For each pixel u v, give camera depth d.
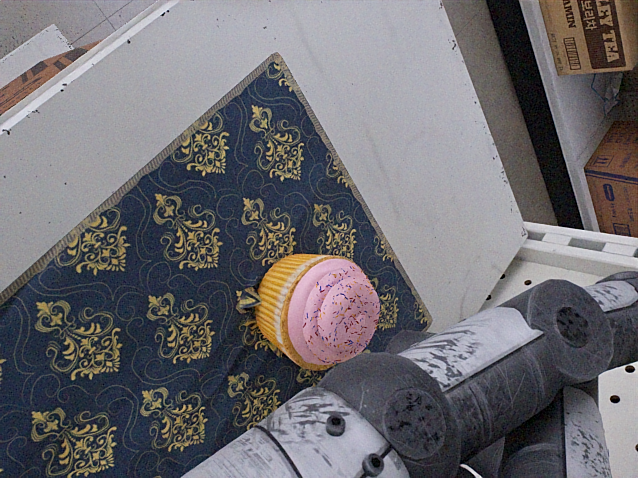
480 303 0.438
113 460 0.253
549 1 1.662
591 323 0.124
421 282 0.384
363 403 0.097
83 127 0.222
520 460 0.114
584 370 0.118
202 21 0.248
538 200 2.237
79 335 0.234
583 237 0.443
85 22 1.024
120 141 0.233
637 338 0.131
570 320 0.122
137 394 0.256
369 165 0.332
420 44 0.345
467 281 0.421
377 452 0.090
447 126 0.375
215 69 0.256
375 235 0.344
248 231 0.282
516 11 1.754
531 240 0.468
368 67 0.319
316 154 0.303
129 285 0.245
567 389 0.140
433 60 0.355
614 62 1.671
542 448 0.114
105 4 1.042
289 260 0.291
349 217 0.327
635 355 0.133
